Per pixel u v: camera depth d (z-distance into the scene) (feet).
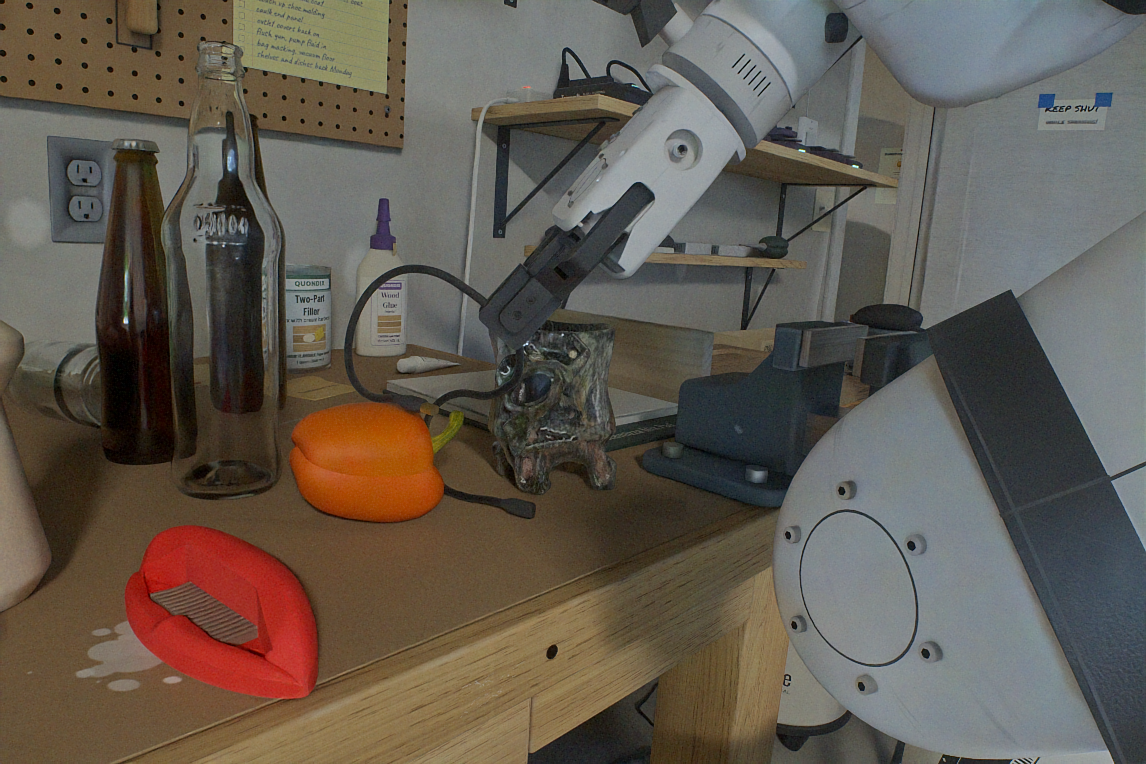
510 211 4.190
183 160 2.911
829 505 0.640
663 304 5.384
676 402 2.708
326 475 1.392
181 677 0.949
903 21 1.113
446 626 1.128
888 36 1.150
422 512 1.485
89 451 1.817
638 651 1.708
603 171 1.311
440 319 3.978
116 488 1.587
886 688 0.593
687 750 2.307
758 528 1.668
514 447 1.667
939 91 1.172
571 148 4.439
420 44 3.578
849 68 6.814
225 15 2.842
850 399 3.774
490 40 3.871
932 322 9.149
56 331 2.698
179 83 2.772
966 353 0.506
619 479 1.883
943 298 9.036
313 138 3.285
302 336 2.903
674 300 5.472
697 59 1.304
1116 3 0.891
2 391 1.057
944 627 0.535
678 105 1.281
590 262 1.300
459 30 3.722
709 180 1.313
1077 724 0.477
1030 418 0.457
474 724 1.110
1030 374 0.467
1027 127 8.248
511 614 1.176
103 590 1.152
